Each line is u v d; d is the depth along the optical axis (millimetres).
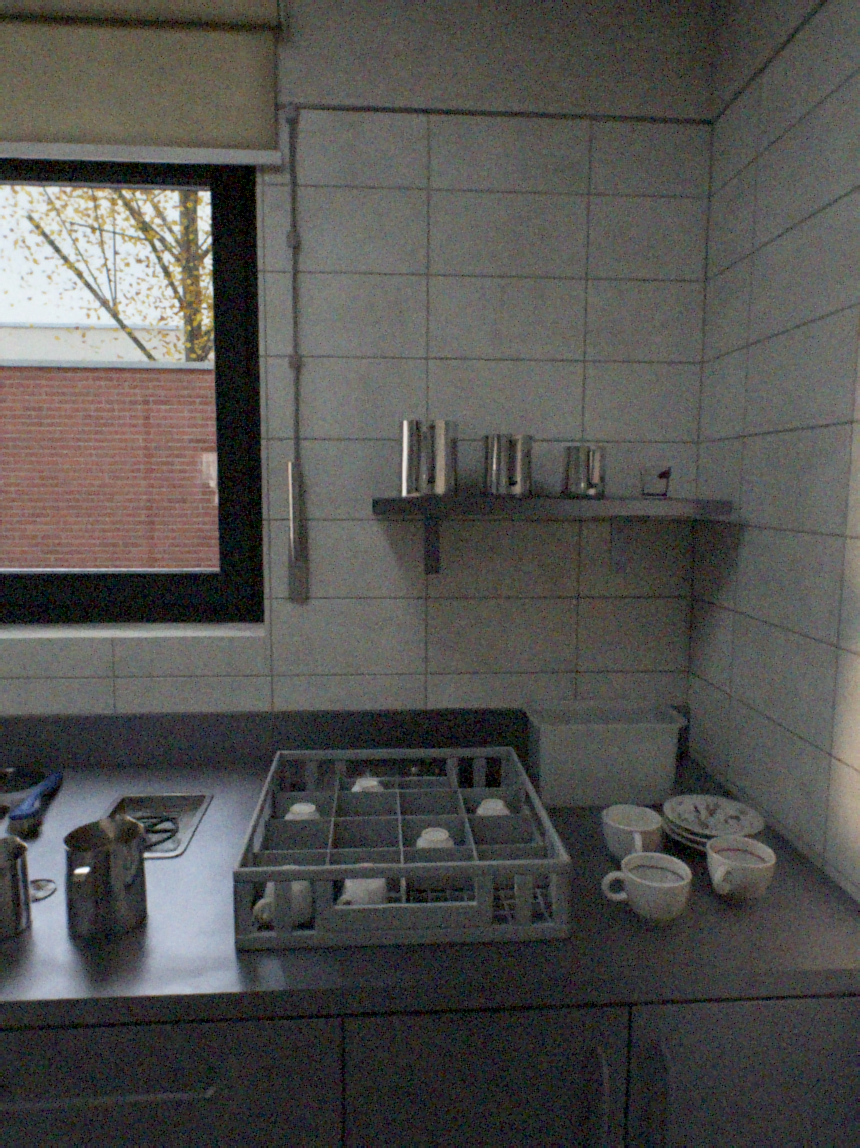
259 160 1360
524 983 836
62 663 1458
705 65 1413
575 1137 861
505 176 1412
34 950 885
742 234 1311
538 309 1443
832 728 1057
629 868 987
